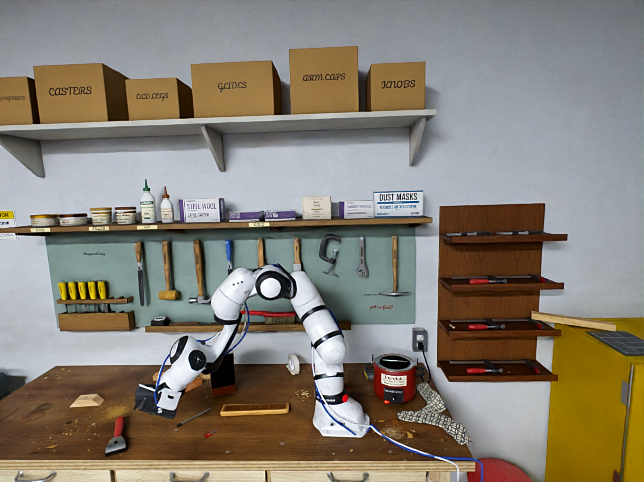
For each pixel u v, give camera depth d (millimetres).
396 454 1232
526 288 1606
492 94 1688
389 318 1838
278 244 1807
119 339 1935
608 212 1742
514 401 1896
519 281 1686
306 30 1680
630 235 1753
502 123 1704
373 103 1464
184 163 1789
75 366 1951
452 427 1329
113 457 1256
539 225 1743
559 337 1769
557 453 1807
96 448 1304
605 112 1679
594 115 1683
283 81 1716
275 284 1209
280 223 1558
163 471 1307
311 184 1779
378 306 1831
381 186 1767
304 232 1793
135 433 1381
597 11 1621
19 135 1636
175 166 1793
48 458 1261
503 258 1772
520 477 1723
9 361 1979
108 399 1620
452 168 1742
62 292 1836
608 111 1678
